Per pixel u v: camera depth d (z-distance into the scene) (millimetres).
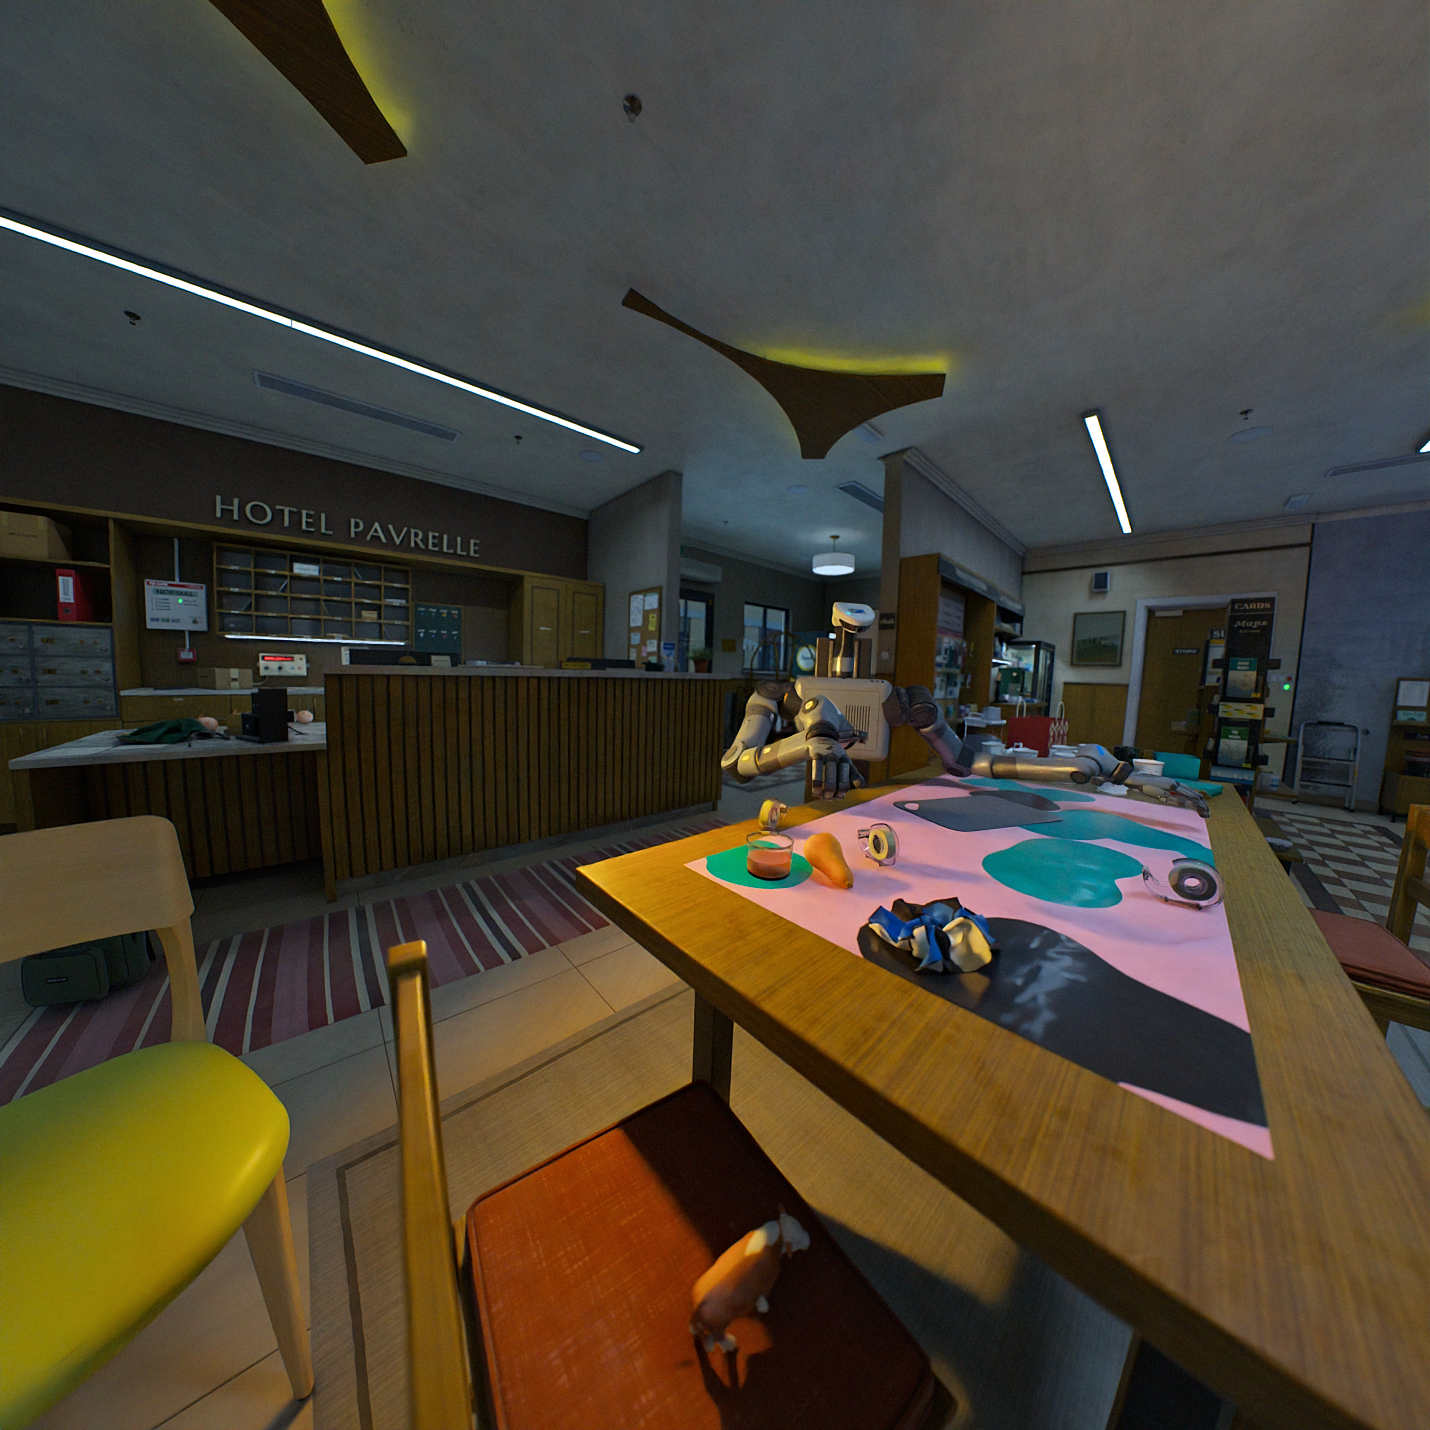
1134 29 1021
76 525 2628
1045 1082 359
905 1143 338
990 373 2454
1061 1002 455
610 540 4758
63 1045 1081
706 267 1867
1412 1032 1243
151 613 2861
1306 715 4049
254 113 1245
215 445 3050
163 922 683
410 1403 150
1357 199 1344
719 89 1225
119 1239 405
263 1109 573
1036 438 3099
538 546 4775
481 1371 362
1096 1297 244
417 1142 250
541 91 1231
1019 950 550
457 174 1468
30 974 1149
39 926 593
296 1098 1025
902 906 632
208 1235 435
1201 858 844
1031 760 1243
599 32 1096
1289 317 1855
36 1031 1113
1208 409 2581
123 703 2596
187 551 3000
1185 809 1195
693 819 3387
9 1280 360
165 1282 393
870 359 2414
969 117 1257
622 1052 1242
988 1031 418
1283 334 1954
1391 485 3270
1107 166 1352
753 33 1094
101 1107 539
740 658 6984
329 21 999
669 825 3237
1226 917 620
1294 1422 182
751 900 680
